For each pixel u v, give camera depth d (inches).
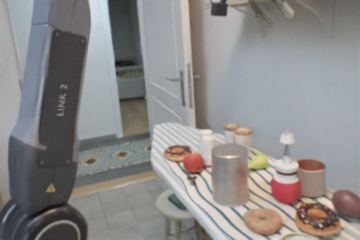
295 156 48.38
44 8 15.11
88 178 119.18
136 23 278.35
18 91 92.46
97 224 90.92
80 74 16.28
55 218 15.88
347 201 29.30
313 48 41.53
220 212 32.30
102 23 144.42
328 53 39.39
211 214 32.08
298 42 43.88
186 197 35.79
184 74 68.70
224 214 31.93
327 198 33.37
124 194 106.09
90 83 149.38
